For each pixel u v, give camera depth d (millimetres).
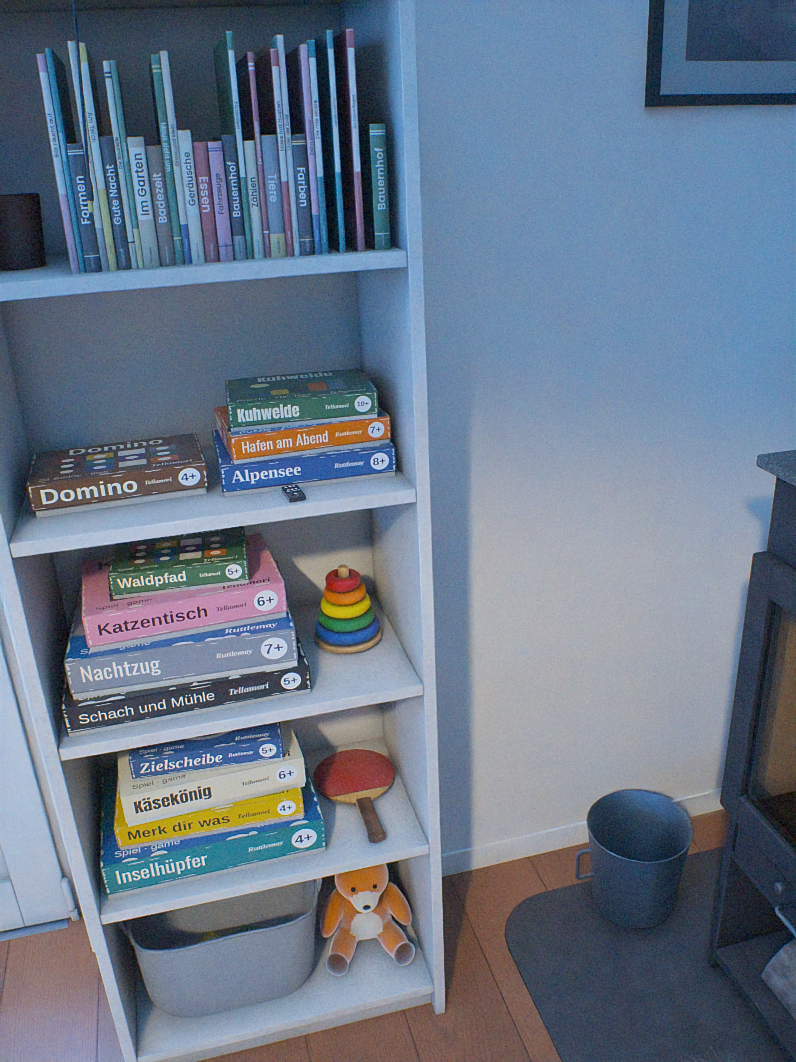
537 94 1433
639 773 2061
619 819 1952
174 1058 1596
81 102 961
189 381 1442
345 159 1141
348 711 1761
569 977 1746
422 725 1440
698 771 2110
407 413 1251
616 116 1479
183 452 1299
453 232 1483
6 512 1158
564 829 2056
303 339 1465
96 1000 1741
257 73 1165
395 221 1170
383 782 1652
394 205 1163
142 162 1044
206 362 1438
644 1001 1686
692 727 2050
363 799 1604
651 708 1994
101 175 1038
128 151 1077
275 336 1451
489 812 1986
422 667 1382
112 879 1415
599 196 1524
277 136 1074
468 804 1961
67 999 1745
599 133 1483
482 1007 1698
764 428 1791
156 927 1741
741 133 1546
